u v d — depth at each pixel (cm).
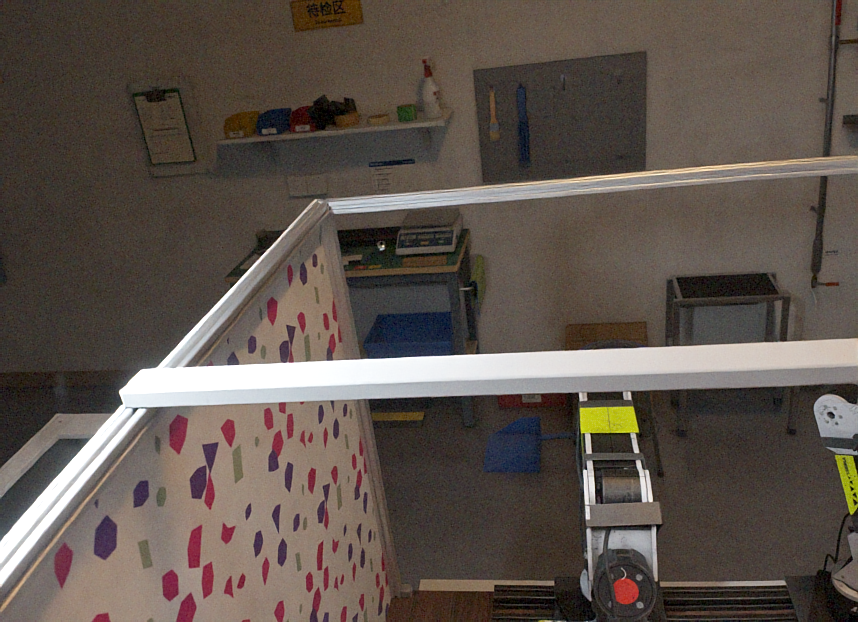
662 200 310.9
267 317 87.8
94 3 312.7
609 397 100.5
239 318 75.7
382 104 312.1
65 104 335.2
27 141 346.4
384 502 130.6
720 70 285.5
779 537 244.4
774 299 294.0
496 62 297.4
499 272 336.9
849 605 112.9
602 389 52.2
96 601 53.6
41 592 47.8
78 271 373.7
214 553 72.1
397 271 294.0
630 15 282.2
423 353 316.9
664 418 313.0
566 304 338.5
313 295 104.4
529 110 301.5
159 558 62.4
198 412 70.3
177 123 325.4
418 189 325.4
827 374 49.4
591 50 289.9
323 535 103.7
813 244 303.6
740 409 312.3
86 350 395.0
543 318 343.5
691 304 326.1
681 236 316.3
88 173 348.7
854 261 309.0
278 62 311.5
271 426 87.4
